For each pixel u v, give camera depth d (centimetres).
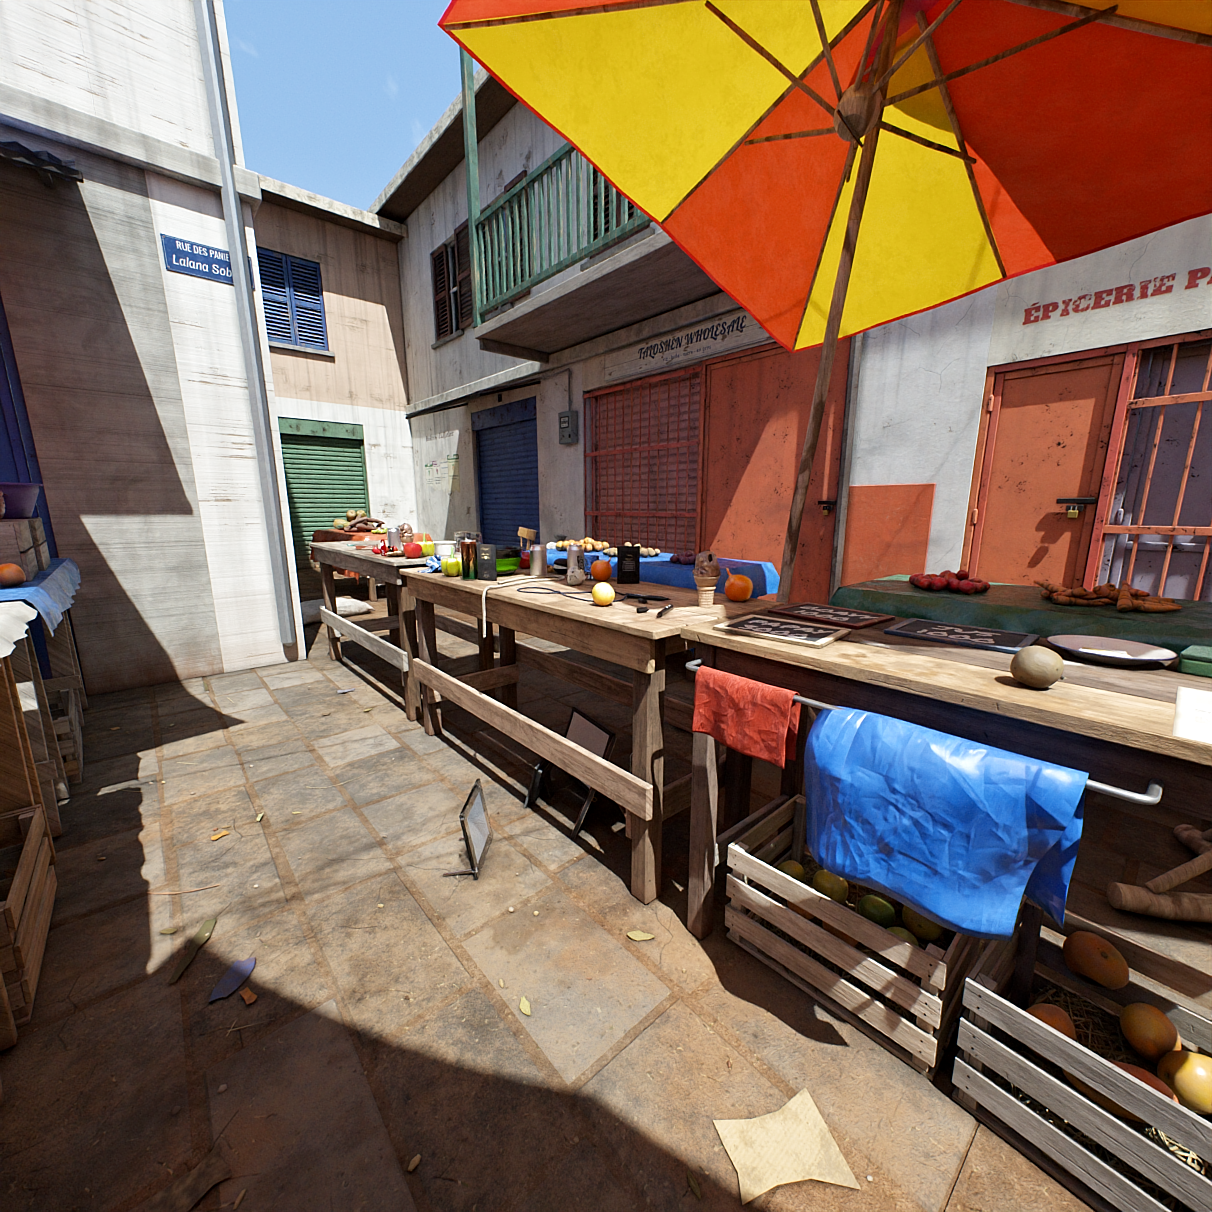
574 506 618.3
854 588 246.9
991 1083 89.1
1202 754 60.8
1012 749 76.6
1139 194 165.9
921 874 76.0
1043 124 165.0
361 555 268.7
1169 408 271.6
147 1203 81.4
